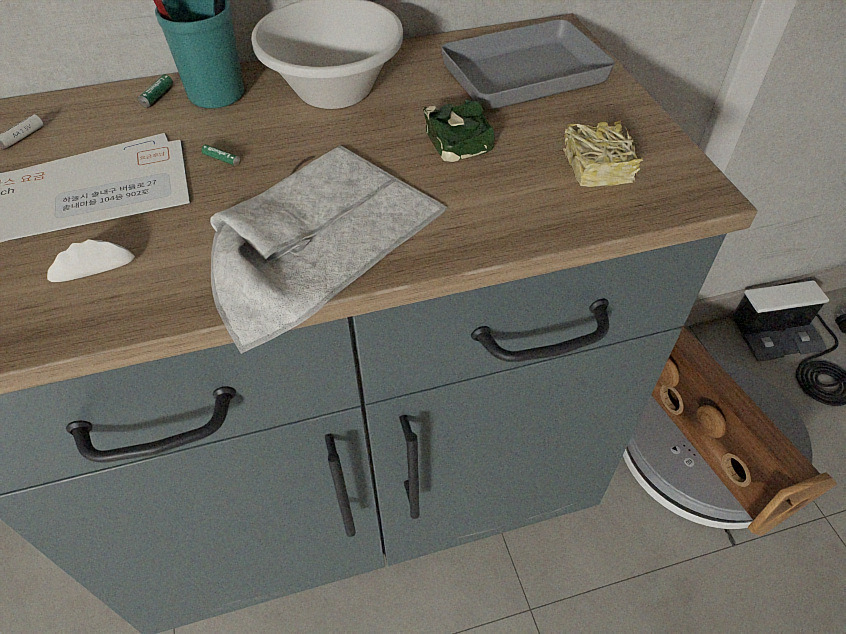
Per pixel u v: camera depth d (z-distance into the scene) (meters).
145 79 0.767
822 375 1.453
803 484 1.018
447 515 0.972
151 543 0.783
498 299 0.619
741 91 1.029
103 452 0.564
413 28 0.825
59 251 0.582
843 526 1.232
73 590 1.170
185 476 0.695
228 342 0.540
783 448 1.077
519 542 1.218
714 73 1.015
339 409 0.682
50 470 0.621
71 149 0.680
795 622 1.124
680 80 1.007
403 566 1.191
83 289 0.552
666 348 0.781
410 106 0.726
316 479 0.779
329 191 0.624
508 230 0.594
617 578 1.174
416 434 0.766
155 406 0.594
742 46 0.973
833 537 1.219
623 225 0.597
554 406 0.810
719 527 1.206
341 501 0.743
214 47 0.672
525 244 0.583
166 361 0.554
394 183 0.634
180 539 0.795
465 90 0.746
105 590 0.841
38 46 0.720
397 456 0.793
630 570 1.183
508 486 0.955
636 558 1.197
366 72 0.677
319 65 0.765
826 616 1.130
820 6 0.977
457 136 0.658
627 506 1.261
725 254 1.391
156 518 0.742
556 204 0.617
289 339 0.577
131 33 0.737
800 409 1.397
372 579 1.177
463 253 0.576
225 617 1.138
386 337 0.614
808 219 1.380
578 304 0.662
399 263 0.569
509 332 0.664
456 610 1.142
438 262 0.569
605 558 1.197
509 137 0.687
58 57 0.734
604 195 0.625
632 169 0.622
